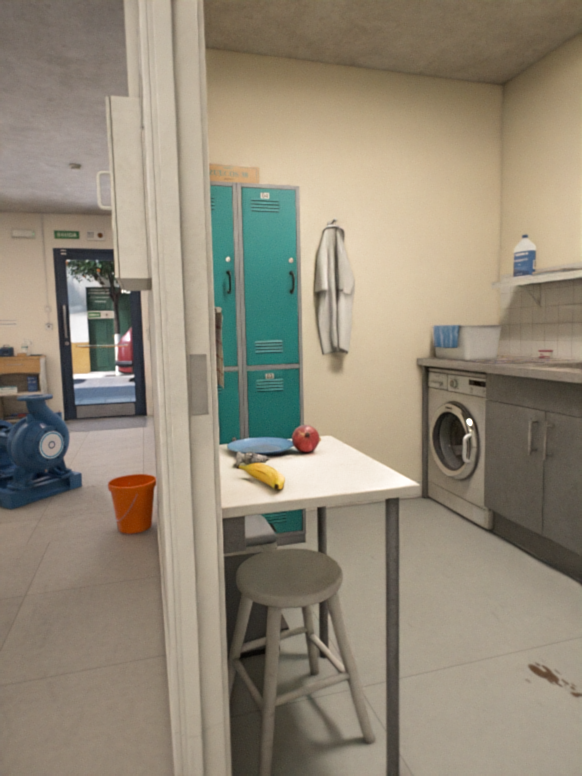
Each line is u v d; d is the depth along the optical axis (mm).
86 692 1583
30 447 3379
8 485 3386
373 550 2549
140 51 934
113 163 1338
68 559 2524
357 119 3000
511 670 1640
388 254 3132
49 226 6360
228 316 2436
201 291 908
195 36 866
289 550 1525
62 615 2021
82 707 1519
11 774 1292
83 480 3889
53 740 1398
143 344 6798
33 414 3445
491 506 2645
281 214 2461
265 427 2536
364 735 1364
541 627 1869
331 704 1509
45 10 2389
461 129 3190
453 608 2008
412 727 1415
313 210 2978
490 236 3316
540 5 2435
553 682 1580
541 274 2714
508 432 2492
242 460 1342
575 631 1840
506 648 1752
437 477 3185
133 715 1483
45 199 5702
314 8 2420
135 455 4650
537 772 1264
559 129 2828
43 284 6401
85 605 2092
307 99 2909
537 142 2986
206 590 960
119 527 2841
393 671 1212
